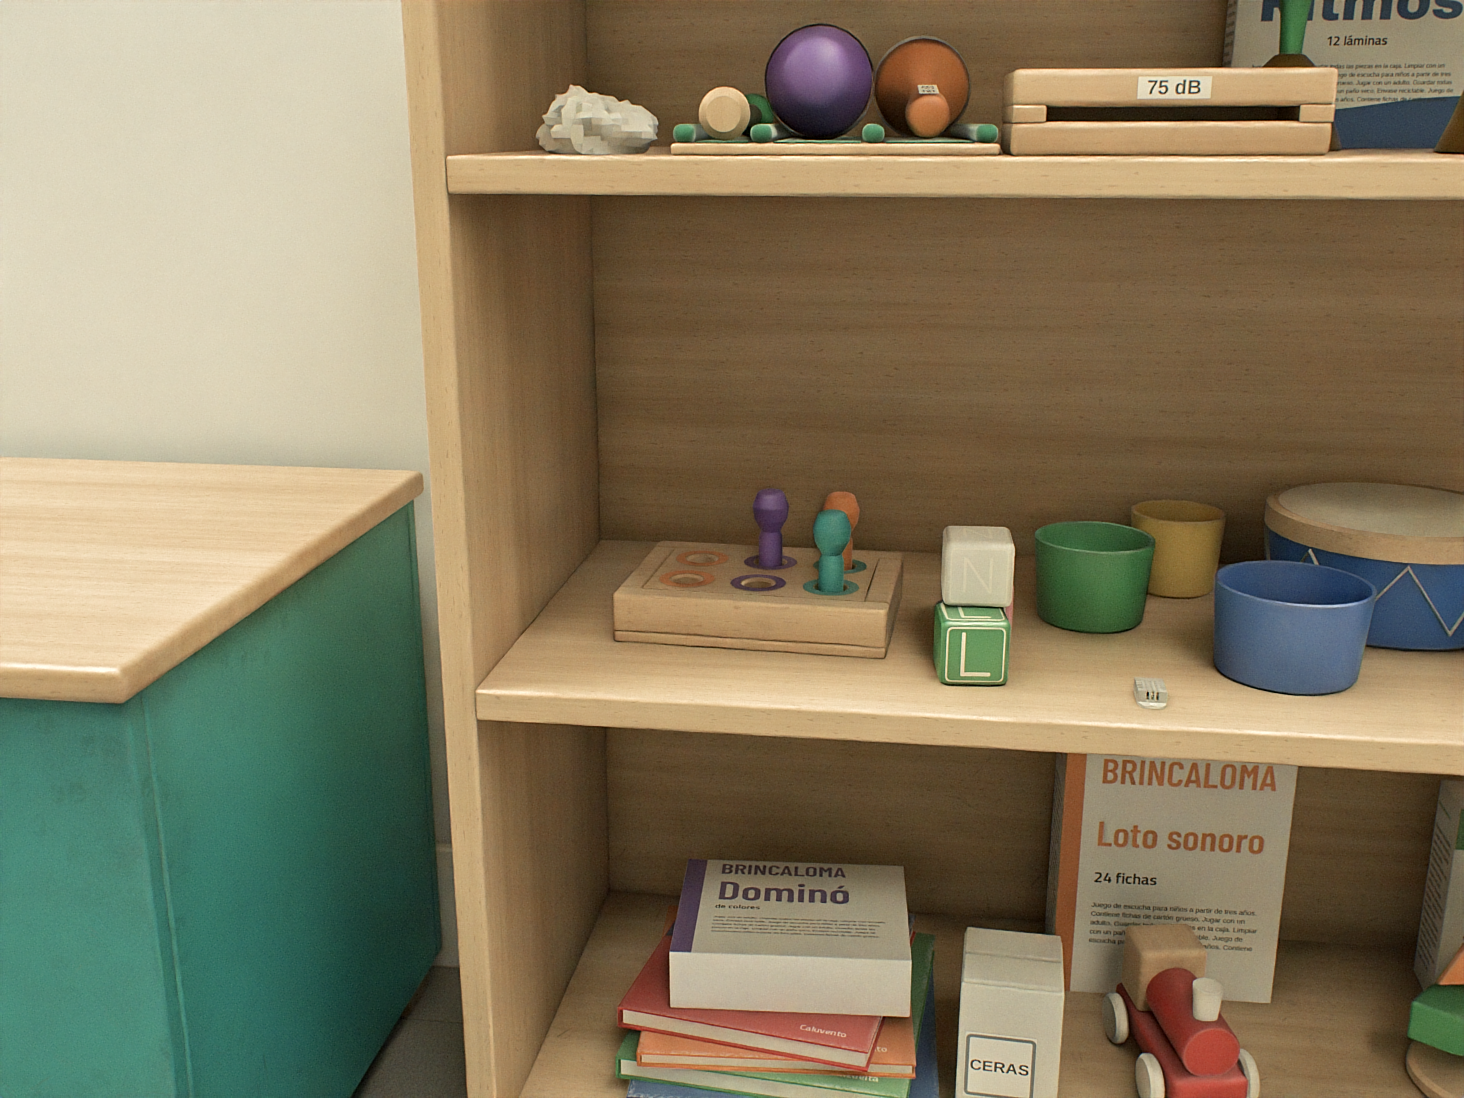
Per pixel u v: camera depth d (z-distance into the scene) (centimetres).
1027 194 68.1
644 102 98.8
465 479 76.4
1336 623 76.9
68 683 68.8
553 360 93.0
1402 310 95.8
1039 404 100.8
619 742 112.4
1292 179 66.4
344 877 97.9
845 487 104.3
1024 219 97.5
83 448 114.2
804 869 100.7
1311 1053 95.8
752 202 99.6
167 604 77.6
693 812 113.2
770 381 102.9
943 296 99.6
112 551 87.2
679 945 91.4
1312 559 86.4
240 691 82.0
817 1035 89.1
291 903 89.8
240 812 82.6
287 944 89.4
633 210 100.9
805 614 83.8
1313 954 107.2
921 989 98.1
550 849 97.1
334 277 107.5
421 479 107.2
